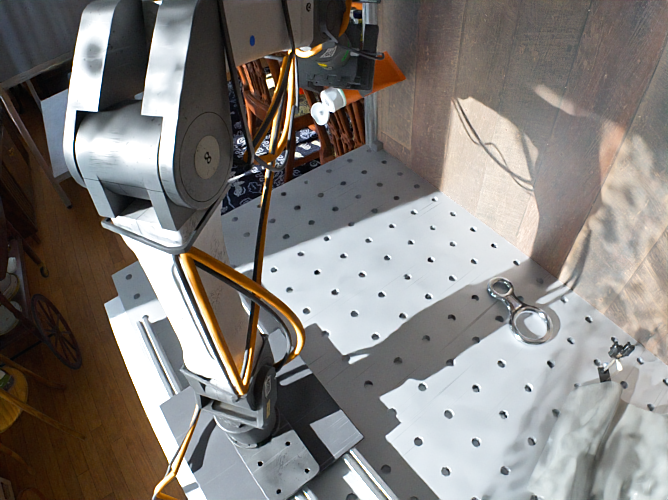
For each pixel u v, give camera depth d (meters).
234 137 2.461
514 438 0.490
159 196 0.214
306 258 0.687
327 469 0.471
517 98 0.559
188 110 0.204
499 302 0.635
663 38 0.367
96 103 0.204
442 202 0.789
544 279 0.667
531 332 0.598
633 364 0.558
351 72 0.562
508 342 0.587
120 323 0.587
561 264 0.644
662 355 0.554
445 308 0.626
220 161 0.245
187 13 0.191
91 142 0.207
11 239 1.494
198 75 0.206
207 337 0.271
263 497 0.412
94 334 1.507
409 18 0.642
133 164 0.205
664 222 0.466
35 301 1.241
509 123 0.593
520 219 0.672
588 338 0.590
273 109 0.302
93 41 0.201
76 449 1.180
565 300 0.645
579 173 0.537
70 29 1.528
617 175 0.492
